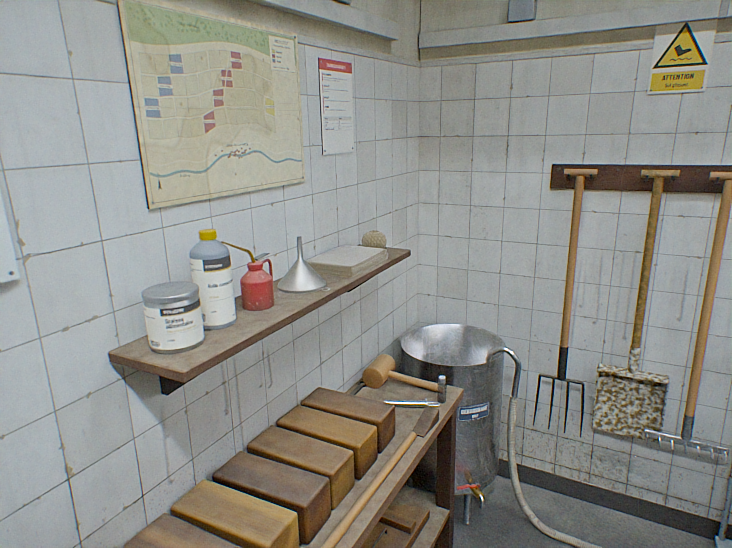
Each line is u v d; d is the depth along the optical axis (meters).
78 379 1.070
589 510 2.472
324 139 1.742
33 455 1.010
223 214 1.374
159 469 1.287
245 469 1.427
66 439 1.064
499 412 2.311
